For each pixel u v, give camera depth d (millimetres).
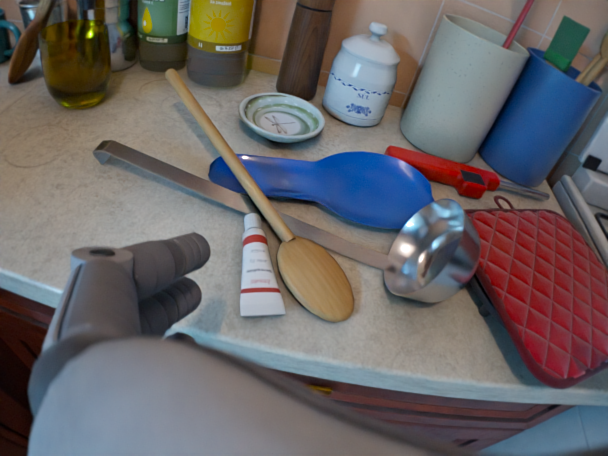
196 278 261
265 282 256
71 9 474
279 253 272
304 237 302
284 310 247
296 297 258
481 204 402
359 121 453
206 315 242
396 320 270
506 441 443
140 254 101
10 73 366
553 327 255
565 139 400
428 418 360
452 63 376
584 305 280
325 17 406
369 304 276
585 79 347
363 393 337
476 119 403
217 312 246
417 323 272
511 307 263
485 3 414
